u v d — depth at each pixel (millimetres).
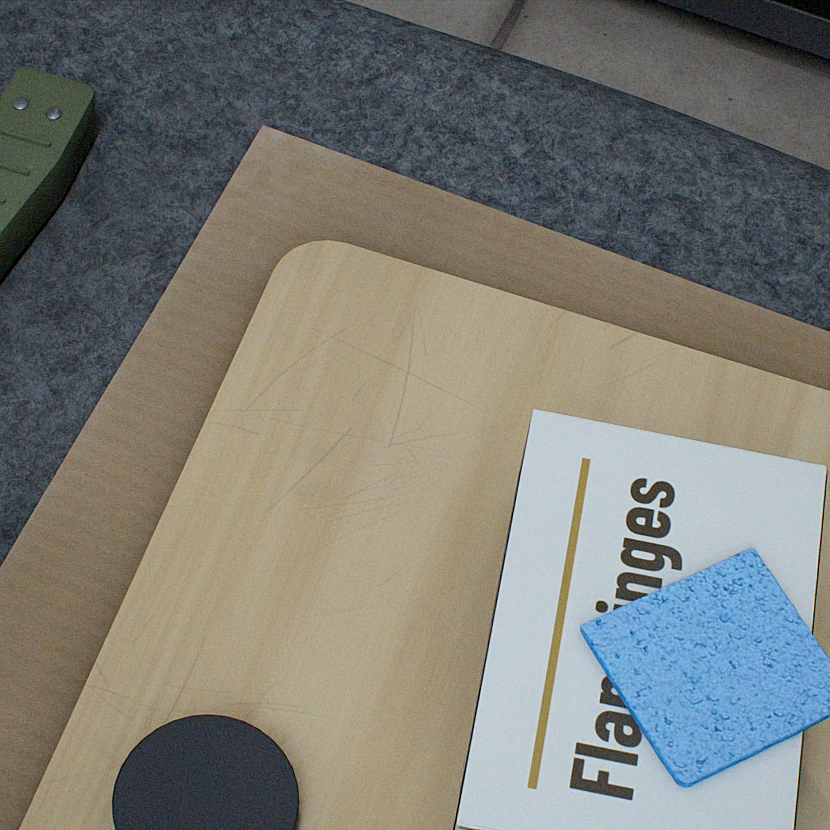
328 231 835
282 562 740
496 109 880
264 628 726
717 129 895
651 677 655
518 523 685
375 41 897
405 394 782
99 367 799
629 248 847
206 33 893
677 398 789
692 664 659
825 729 720
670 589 672
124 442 776
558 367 793
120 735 701
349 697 714
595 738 646
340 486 759
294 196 844
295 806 679
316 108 875
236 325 808
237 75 882
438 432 774
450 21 1992
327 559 742
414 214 843
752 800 639
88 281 820
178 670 715
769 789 641
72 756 696
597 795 636
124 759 697
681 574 679
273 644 723
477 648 728
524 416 780
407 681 719
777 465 704
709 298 831
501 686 654
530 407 783
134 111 867
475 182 860
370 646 725
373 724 710
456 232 839
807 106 1965
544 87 891
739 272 844
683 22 2012
